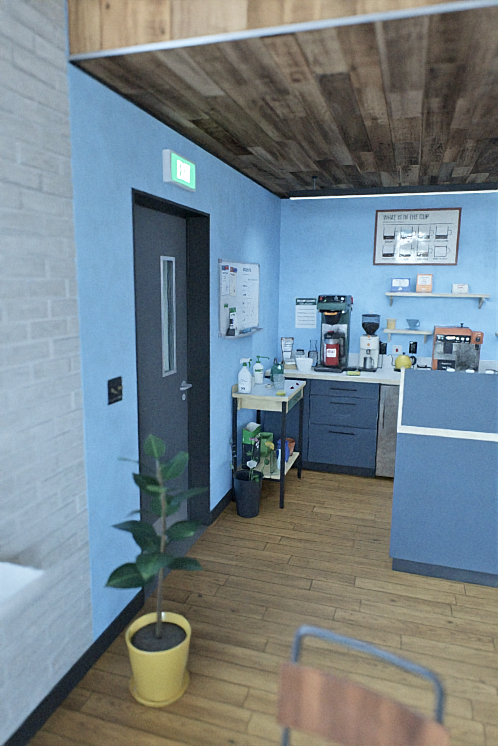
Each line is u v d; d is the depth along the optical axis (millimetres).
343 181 4209
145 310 2942
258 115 2579
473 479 2899
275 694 2197
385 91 2227
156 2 1808
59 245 1960
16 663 1881
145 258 2904
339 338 4721
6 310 1728
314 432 4704
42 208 1861
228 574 3093
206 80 2125
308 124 2703
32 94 1779
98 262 2208
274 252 4949
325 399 4623
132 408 2561
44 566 2001
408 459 2988
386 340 4985
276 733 2007
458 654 2448
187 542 3466
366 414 4536
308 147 3162
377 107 2433
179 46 1822
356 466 4639
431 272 4766
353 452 4626
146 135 2524
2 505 1767
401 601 2851
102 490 2349
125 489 2546
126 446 2529
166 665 2091
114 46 1877
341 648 2478
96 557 2337
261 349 4728
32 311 1847
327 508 4014
